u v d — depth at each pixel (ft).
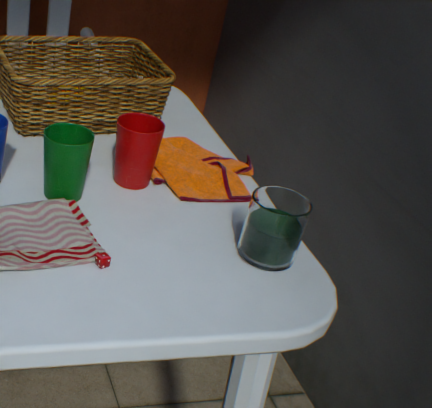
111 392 5.684
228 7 7.137
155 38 7.228
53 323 2.681
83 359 2.637
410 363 4.635
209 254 3.186
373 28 4.909
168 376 5.906
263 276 3.091
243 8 6.816
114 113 4.356
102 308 2.787
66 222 3.220
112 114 3.997
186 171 3.671
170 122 4.337
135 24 7.099
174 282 2.982
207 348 2.739
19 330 2.628
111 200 3.484
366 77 5.000
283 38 6.099
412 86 4.542
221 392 5.820
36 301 2.778
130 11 7.010
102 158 3.843
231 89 7.123
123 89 3.903
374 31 4.899
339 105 5.326
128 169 3.521
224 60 7.263
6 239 3.032
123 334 2.674
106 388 5.714
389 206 4.796
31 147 3.857
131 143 3.428
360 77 5.067
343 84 5.269
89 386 5.711
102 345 2.624
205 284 2.995
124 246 3.164
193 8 7.123
